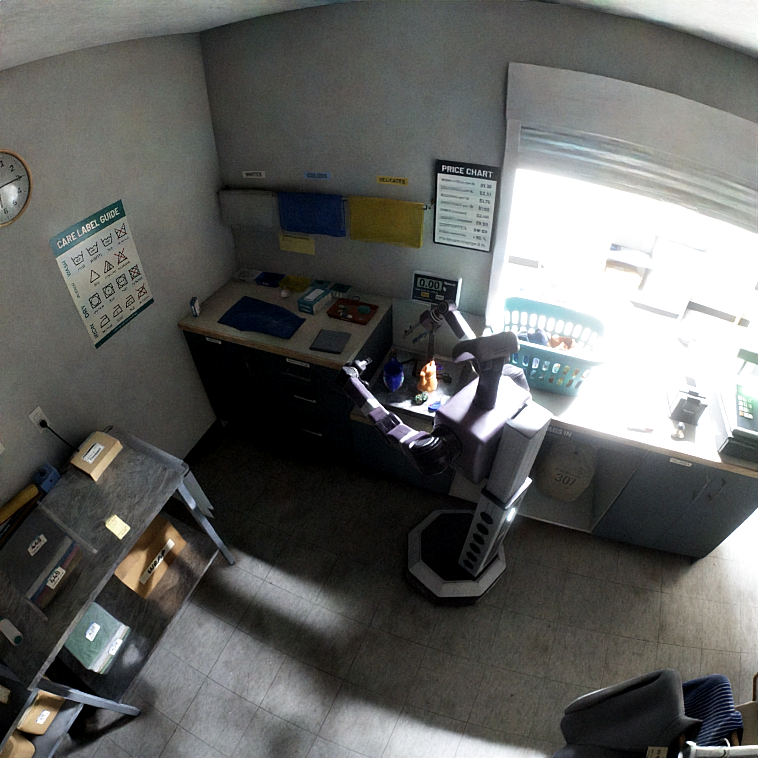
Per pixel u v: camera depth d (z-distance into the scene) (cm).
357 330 208.6
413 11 128.9
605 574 194.4
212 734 140.7
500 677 161.3
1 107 91.4
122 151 152.4
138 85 144.5
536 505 219.1
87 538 129.2
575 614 180.3
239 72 171.4
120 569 158.9
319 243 226.0
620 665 155.6
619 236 380.8
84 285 156.8
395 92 156.6
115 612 163.7
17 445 138.1
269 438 277.5
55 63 102.9
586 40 112.3
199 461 263.2
